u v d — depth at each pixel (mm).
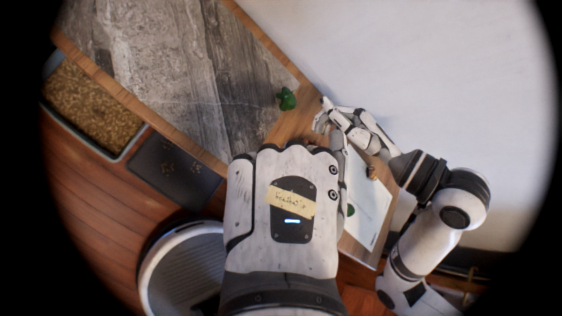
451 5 264
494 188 501
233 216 128
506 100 321
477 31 271
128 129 964
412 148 536
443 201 263
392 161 306
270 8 404
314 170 155
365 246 546
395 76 395
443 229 275
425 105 414
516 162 403
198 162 1171
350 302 1548
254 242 116
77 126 840
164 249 802
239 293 86
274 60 456
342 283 1652
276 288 84
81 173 855
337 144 206
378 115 500
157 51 327
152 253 801
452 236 275
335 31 380
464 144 441
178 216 1074
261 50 441
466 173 272
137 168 996
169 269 798
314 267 109
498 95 322
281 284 86
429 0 273
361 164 577
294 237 119
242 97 402
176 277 806
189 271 840
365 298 1496
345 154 198
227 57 396
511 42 256
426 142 494
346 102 516
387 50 362
